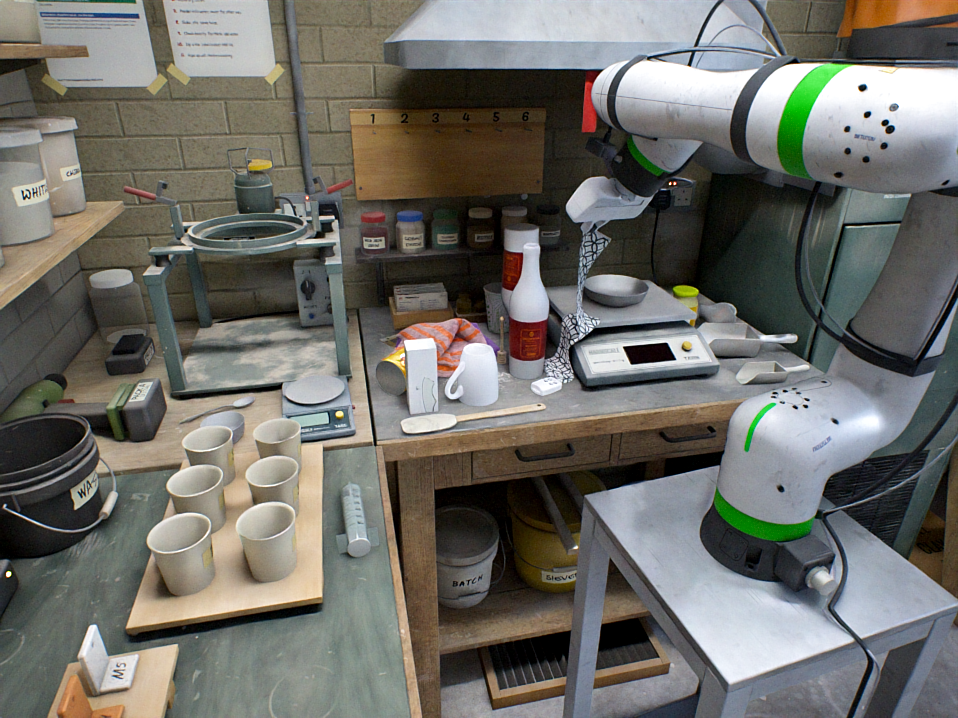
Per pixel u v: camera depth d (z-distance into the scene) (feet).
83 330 4.860
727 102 2.539
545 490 5.431
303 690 2.235
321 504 3.021
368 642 2.418
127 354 4.387
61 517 2.781
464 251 5.229
